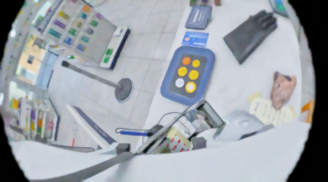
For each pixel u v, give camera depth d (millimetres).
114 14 2853
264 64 281
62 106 3041
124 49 2150
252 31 294
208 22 408
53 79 4374
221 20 384
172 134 111
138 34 2080
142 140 411
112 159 51
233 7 368
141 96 1682
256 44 289
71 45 1693
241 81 309
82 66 2888
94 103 2184
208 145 93
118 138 800
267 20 273
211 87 350
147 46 1883
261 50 292
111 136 780
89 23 1810
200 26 405
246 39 302
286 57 239
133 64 1923
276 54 261
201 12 418
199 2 453
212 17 405
